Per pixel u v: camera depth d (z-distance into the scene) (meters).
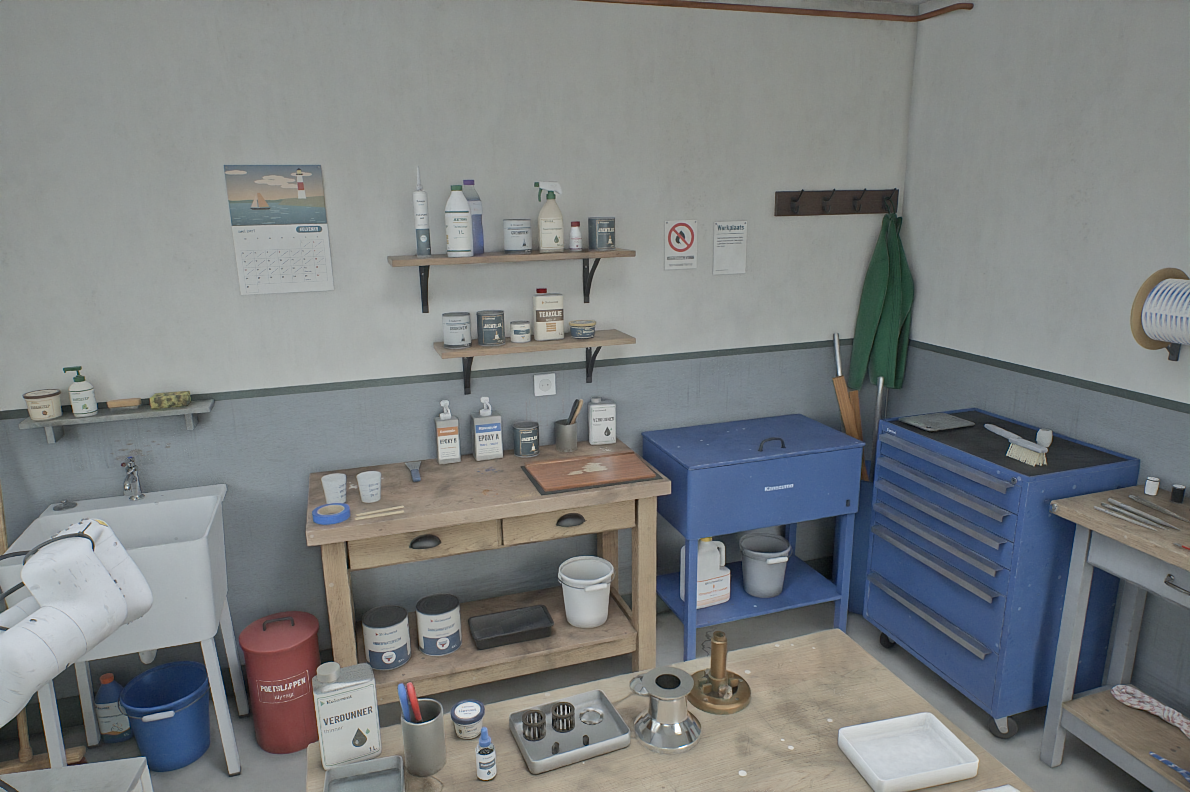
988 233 2.915
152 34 2.339
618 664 3.058
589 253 2.711
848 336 3.410
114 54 2.321
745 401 3.320
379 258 2.703
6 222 2.335
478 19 2.620
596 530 2.675
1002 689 2.485
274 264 2.595
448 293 2.808
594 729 1.489
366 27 2.518
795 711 1.535
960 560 2.592
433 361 2.850
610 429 3.052
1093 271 2.527
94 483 2.584
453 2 2.583
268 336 2.648
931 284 3.219
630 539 3.302
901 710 1.532
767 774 1.369
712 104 2.955
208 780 2.480
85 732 2.718
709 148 2.994
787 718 1.515
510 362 2.945
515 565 3.157
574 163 2.841
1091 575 2.304
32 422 2.389
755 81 2.988
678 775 1.370
